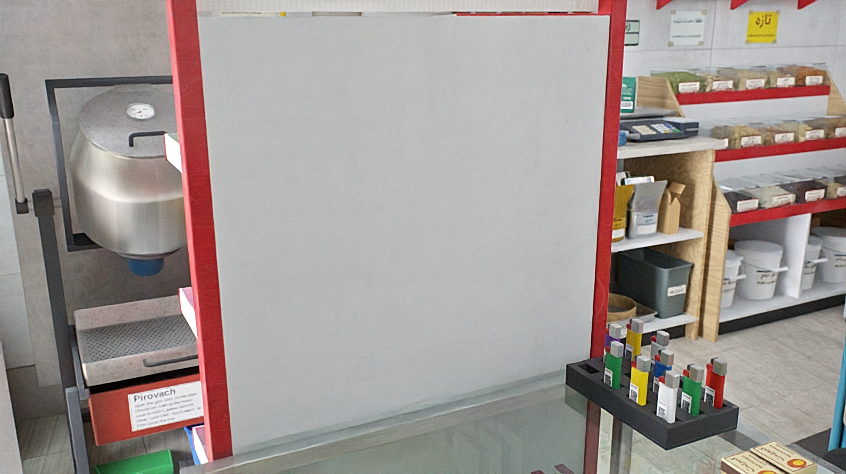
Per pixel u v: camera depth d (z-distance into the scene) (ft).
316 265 2.835
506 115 3.043
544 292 3.346
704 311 11.137
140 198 6.821
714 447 8.362
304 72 2.641
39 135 8.297
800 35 13.103
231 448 2.848
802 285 12.082
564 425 3.592
